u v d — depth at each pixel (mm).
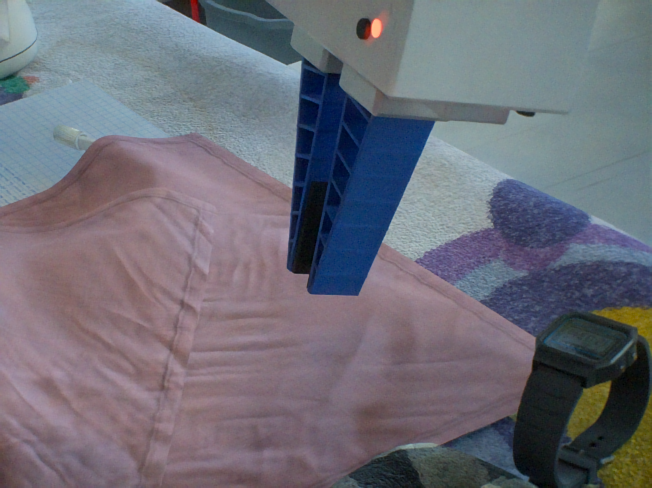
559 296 810
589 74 1214
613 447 710
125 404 758
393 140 573
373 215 591
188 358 785
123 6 1124
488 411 737
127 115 1006
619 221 1045
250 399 757
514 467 712
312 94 614
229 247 863
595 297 803
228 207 898
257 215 895
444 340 783
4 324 803
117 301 825
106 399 762
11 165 966
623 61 1228
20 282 826
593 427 724
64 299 824
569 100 536
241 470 716
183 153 951
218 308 819
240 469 716
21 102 1032
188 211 876
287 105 987
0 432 734
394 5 513
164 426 743
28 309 816
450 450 679
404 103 560
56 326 812
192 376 775
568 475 692
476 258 847
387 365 770
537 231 851
